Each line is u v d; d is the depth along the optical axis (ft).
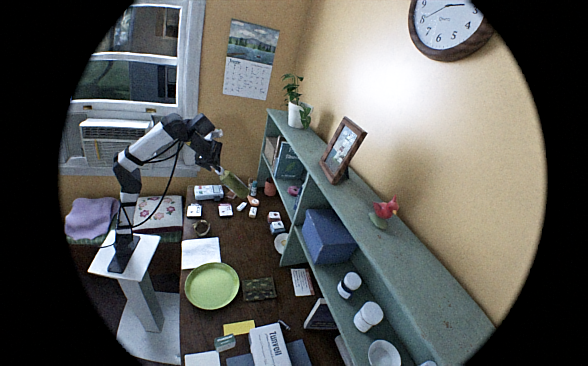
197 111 4.249
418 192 1.848
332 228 2.341
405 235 1.710
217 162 2.759
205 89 4.113
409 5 1.848
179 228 4.189
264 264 3.173
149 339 3.620
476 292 1.345
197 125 2.341
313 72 3.698
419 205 1.835
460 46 1.353
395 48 2.052
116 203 4.249
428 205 1.755
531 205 1.065
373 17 2.316
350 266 2.407
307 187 2.457
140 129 3.909
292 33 4.067
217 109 4.419
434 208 1.703
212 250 3.117
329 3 3.198
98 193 4.404
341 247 2.221
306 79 3.953
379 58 2.264
